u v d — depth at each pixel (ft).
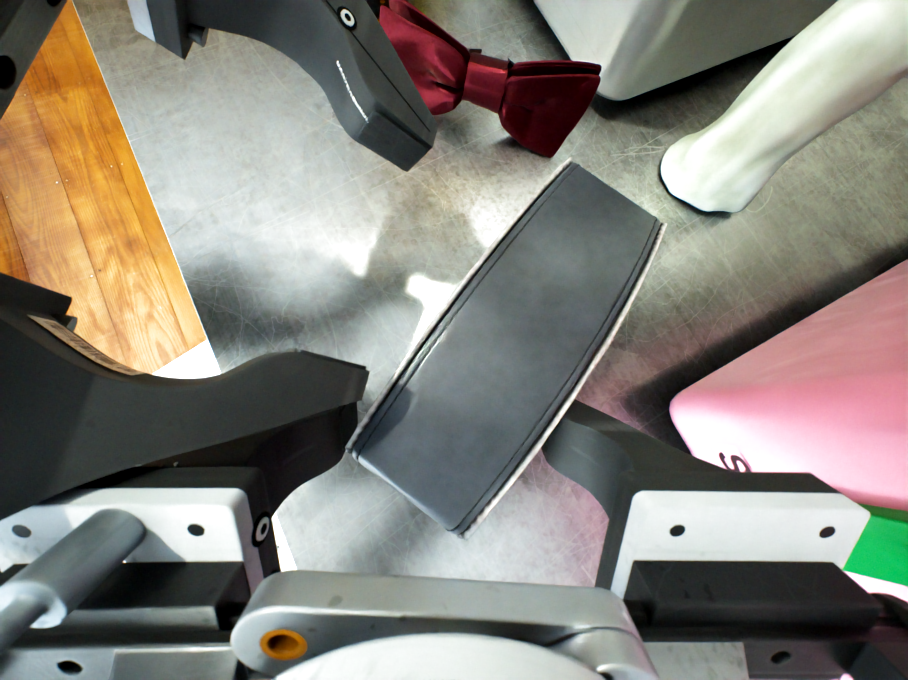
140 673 0.166
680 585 0.197
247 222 0.608
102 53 0.651
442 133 0.689
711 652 0.182
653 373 0.622
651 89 0.712
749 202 0.665
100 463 0.191
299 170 0.640
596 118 0.736
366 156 0.660
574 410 0.387
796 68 0.484
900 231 0.750
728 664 0.177
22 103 3.794
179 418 0.213
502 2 0.781
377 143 0.349
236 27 0.299
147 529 0.192
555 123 0.640
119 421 0.196
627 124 0.741
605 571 0.246
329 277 0.601
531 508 0.550
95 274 3.477
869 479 0.305
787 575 0.205
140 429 0.202
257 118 0.655
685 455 0.302
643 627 0.191
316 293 0.592
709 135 0.613
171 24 0.273
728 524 0.203
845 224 0.740
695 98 0.776
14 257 3.434
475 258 0.637
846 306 0.520
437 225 0.644
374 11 0.739
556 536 0.545
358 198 0.639
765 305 0.677
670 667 0.175
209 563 0.200
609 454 0.329
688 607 0.187
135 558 0.198
